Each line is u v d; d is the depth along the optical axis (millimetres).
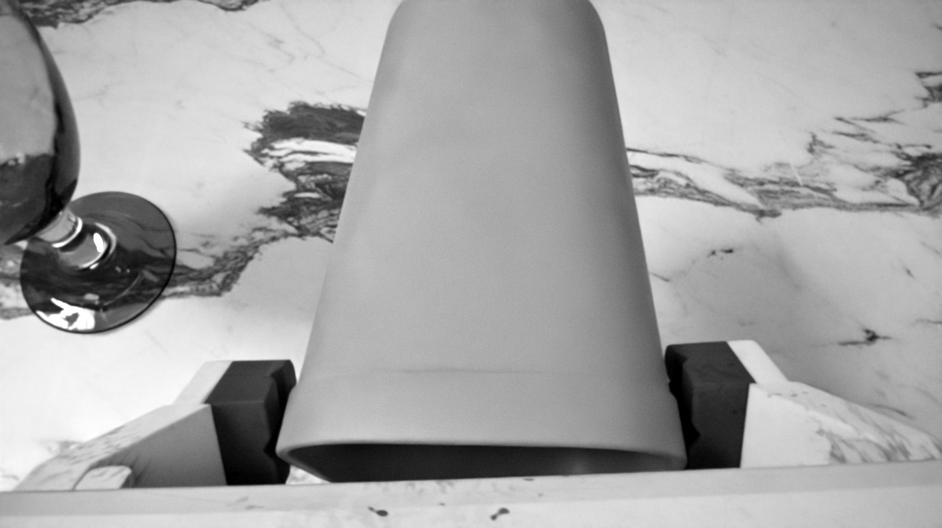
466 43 128
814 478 69
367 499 69
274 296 257
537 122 118
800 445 97
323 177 277
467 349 99
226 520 67
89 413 239
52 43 298
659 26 311
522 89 121
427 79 125
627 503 66
